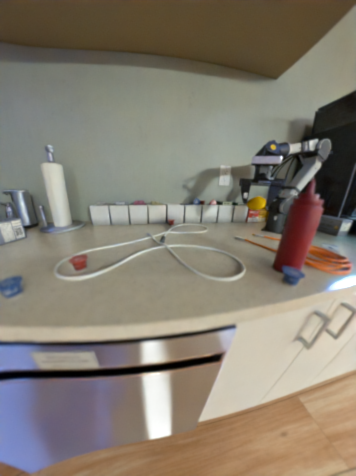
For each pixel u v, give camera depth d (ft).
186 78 1.857
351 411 1.617
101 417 0.888
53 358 0.560
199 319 0.573
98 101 1.810
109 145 2.028
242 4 1.123
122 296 0.682
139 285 0.770
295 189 1.627
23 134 1.785
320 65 1.981
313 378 1.548
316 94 2.136
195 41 1.490
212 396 1.131
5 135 1.744
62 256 1.072
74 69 1.625
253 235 1.687
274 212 1.765
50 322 0.507
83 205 2.261
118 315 0.570
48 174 1.581
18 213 1.767
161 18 1.248
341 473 1.288
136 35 1.420
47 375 0.645
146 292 0.717
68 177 2.086
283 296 0.670
